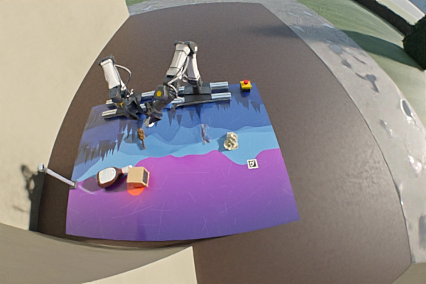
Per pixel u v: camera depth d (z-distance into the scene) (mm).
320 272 1222
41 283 112
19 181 1175
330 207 1566
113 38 3779
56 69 1944
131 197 855
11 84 1024
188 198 862
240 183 904
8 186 967
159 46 3216
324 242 1381
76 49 2417
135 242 1407
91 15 2652
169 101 787
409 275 796
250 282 1235
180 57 761
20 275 93
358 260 1216
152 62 2883
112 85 816
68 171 1763
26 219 1141
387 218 1403
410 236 1189
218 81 2534
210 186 896
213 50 3034
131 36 3684
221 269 1308
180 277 831
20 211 1076
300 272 1249
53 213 1449
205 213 823
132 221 788
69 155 1887
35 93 1528
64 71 2169
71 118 2243
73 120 2217
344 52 3368
